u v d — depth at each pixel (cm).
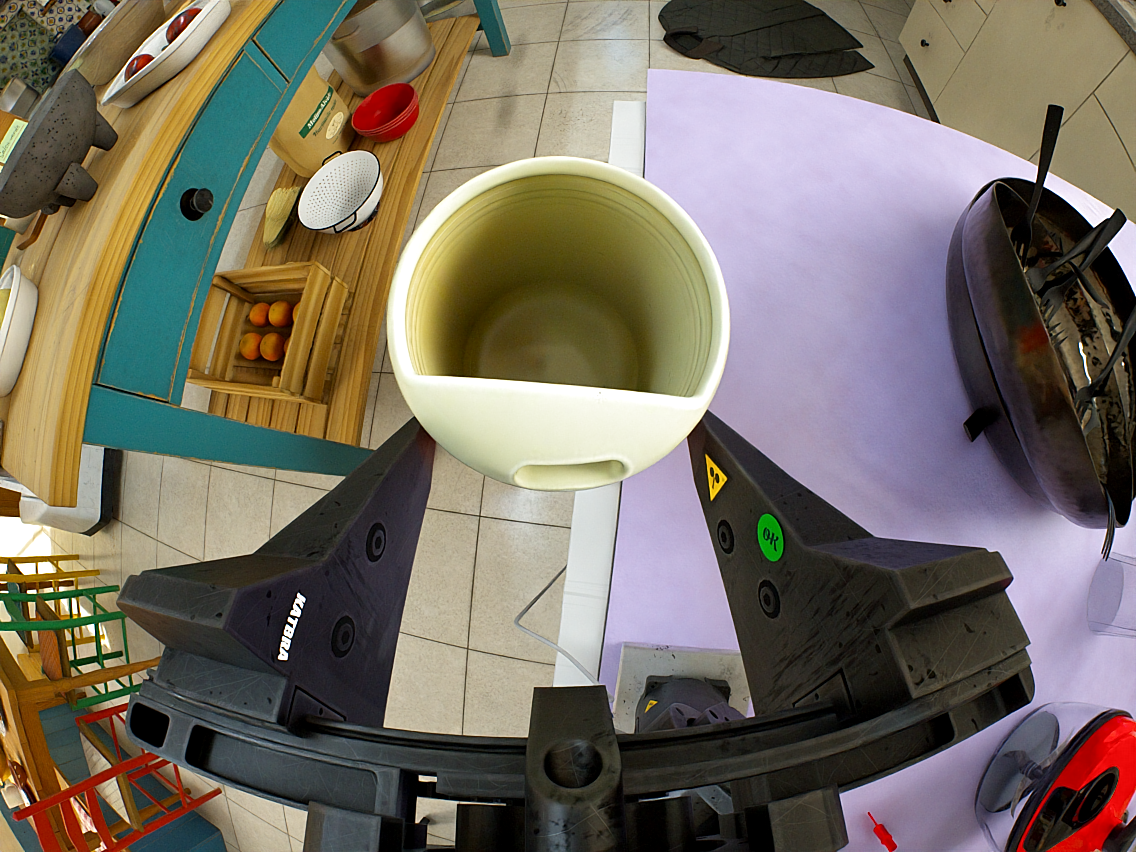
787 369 28.2
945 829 19.5
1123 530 20.2
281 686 5.2
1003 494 24.0
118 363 33.2
